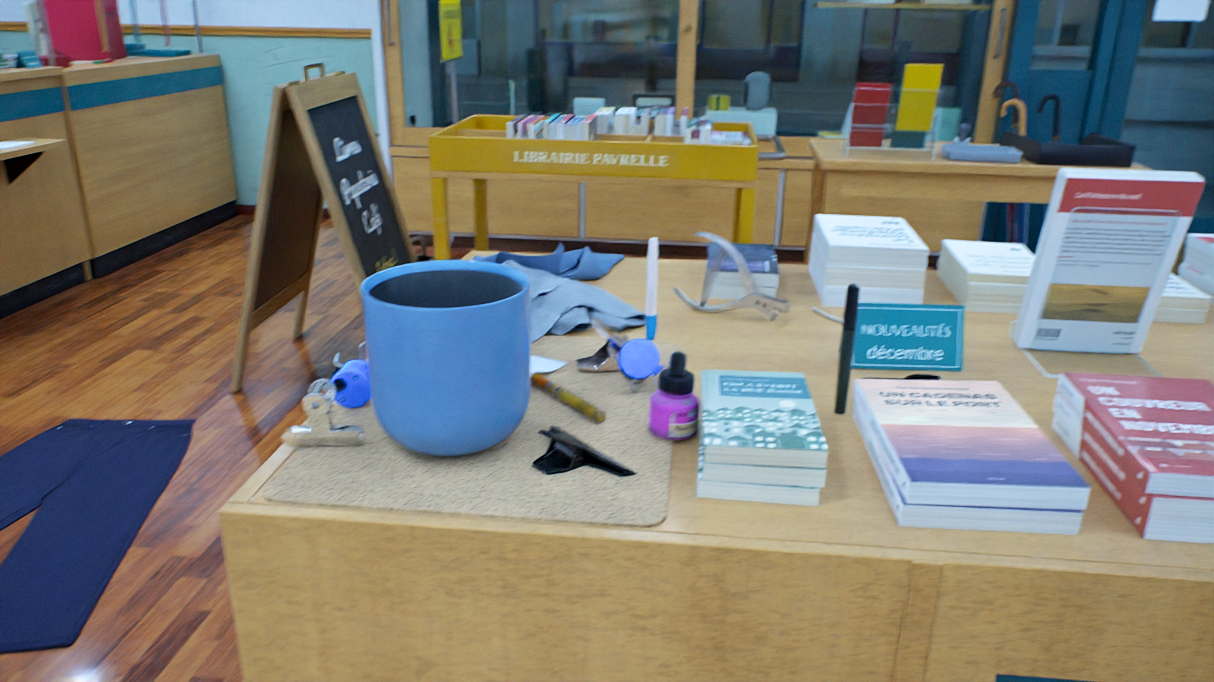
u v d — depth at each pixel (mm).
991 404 929
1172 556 756
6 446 2622
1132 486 800
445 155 2680
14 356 3264
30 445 2617
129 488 2399
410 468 870
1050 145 2573
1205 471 763
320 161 2731
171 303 3845
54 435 2675
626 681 817
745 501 829
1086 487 774
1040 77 4196
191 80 4789
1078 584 738
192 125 4830
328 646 838
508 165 2671
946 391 959
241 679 1748
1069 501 779
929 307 1128
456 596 804
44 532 2199
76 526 2227
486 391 848
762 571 764
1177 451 797
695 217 4538
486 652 822
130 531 2210
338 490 829
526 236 4680
